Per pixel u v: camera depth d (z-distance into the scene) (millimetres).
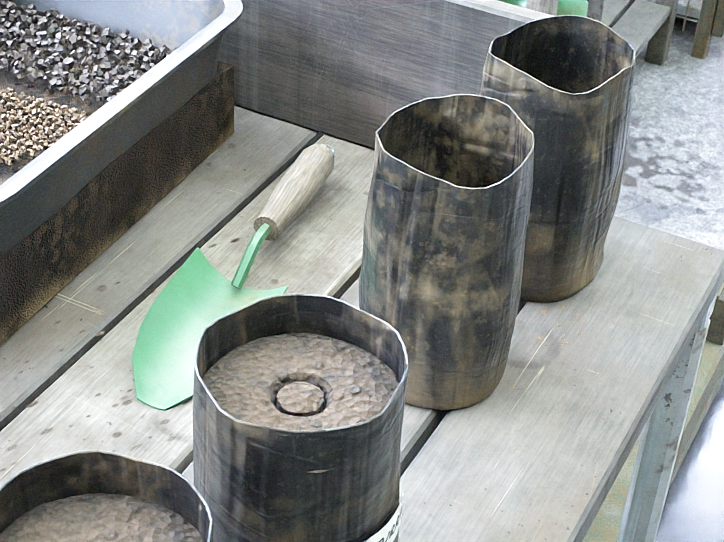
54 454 918
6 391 964
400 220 885
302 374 740
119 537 643
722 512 2016
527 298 1068
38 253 1006
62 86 1130
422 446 966
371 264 922
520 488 914
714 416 2178
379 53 1175
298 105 1244
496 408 974
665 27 3021
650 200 2650
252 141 1235
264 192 1172
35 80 1144
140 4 1207
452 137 957
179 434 939
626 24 2915
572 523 892
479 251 887
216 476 712
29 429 936
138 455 921
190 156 1174
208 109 1179
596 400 986
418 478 917
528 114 978
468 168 970
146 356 982
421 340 929
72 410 952
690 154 2789
